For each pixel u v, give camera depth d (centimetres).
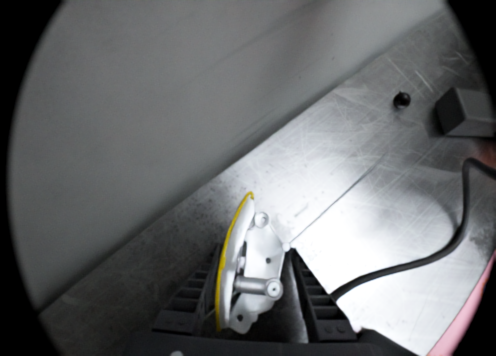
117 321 19.2
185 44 11.6
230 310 19.4
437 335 18.0
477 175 21.9
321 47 20.6
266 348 9.3
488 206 20.9
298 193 21.9
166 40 10.7
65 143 11.0
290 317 19.1
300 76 22.5
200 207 21.8
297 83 23.2
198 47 12.3
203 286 13.8
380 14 22.3
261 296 18.8
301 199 21.8
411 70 25.6
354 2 17.9
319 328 11.1
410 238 20.5
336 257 20.3
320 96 30.3
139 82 11.6
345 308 19.1
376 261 20.1
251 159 23.0
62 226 15.8
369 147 23.0
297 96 25.7
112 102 11.3
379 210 21.3
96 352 18.4
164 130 15.8
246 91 18.6
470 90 20.4
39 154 10.3
